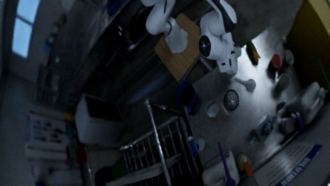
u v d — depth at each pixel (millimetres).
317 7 222
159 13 674
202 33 493
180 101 807
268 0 1394
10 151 921
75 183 2427
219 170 512
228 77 792
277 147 510
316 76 362
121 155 2207
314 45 324
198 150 611
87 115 1556
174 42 907
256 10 1493
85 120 1568
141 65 2364
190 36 977
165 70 2083
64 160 2412
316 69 351
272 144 564
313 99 310
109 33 2539
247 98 705
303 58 465
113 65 2499
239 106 723
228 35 605
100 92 2911
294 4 1114
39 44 1633
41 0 1133
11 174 751
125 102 2390
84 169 2822
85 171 2783
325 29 199
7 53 979
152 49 2311
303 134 359
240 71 757
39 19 1318
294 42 520
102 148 1020
